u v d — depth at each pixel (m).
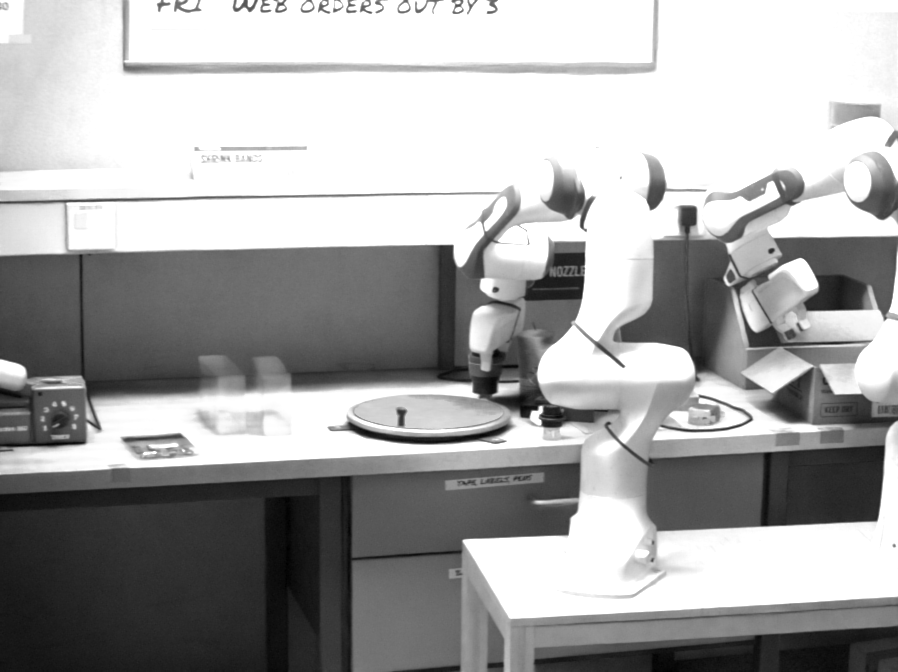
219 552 4.163
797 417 3.889
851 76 4.427
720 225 3.738
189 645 4.181
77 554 4.061
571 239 3.958
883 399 3.432
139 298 4.000
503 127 4.184
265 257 4.071
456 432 3.592
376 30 4.040
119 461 3.395
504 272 3.710
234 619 4.203
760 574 3.436
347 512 3.568
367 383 4.050
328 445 3.555
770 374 3.880
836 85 4.419
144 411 3.751
